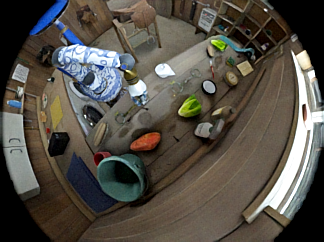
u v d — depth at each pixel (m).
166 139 0.592
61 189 0.473
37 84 0.619
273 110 0.232
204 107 0.596
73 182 0.580
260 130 0.255
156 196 0.458
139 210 0.406
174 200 0.335
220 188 0.229
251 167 0.190
